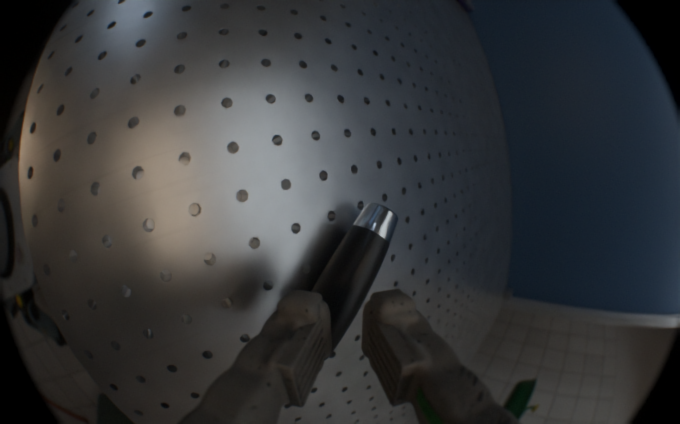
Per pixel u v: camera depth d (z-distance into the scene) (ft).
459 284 0.981
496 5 1.046
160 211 0.276
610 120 0.735
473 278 1.119
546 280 1.610
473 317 1.248
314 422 0.490
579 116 0.994
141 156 0.245
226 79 0.316
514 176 1.689
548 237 1.543
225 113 0.328
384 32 0.561
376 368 0.260
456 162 0.866
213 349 0.332
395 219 0.459
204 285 0.328
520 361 2.606
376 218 0.443
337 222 0.498
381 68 0.557
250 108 0.355
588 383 1.257
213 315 0.337
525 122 1.437
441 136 0.777
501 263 1.627
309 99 0.443
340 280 0.405
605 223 1.020
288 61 0.385
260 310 0.396
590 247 1.182
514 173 1.681
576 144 1.112
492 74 1.482
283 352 0.209
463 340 1.194
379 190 0.574
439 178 0.771
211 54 0.285
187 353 0.298
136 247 0.250
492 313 1.685
